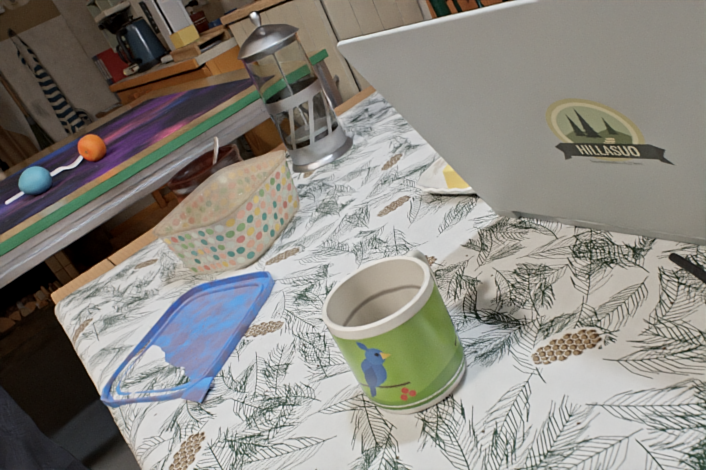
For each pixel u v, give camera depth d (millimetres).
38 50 3703
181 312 708
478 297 491
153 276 859
